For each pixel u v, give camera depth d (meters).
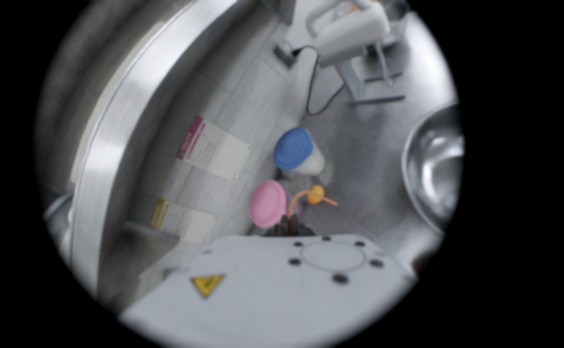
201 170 0.391
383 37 0.150
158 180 0.333
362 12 0.145
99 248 0.073
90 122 0.117
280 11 0.436
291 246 0.056
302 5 0.528
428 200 0.117
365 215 0.217
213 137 0.396
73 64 0.149
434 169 0.127
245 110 0.438
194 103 0.360
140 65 0.084
